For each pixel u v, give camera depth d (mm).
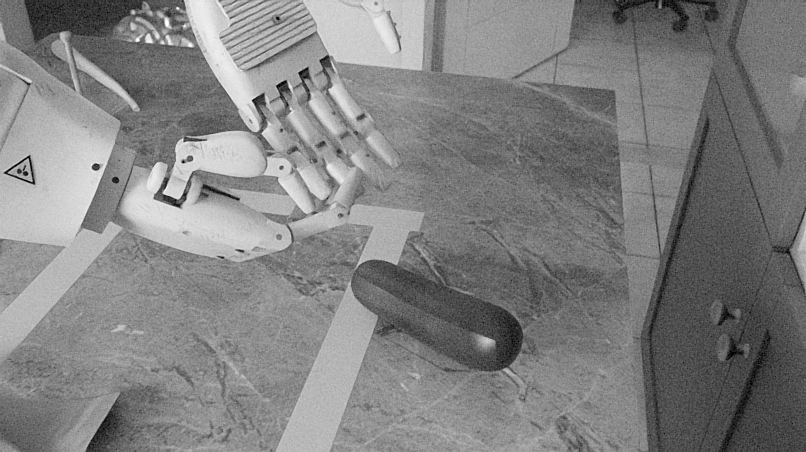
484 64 2702
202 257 643
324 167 509
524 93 949
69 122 411
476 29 2571
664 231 2061
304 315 584
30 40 2741
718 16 3641
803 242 795
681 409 1163
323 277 624
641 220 2104
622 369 543
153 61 1007
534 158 806
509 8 2704
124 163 431
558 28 3076
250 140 428
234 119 867
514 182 763
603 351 558
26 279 613
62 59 1005
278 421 495
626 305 604
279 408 504
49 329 563
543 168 789
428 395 517
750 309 867
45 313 578
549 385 528
